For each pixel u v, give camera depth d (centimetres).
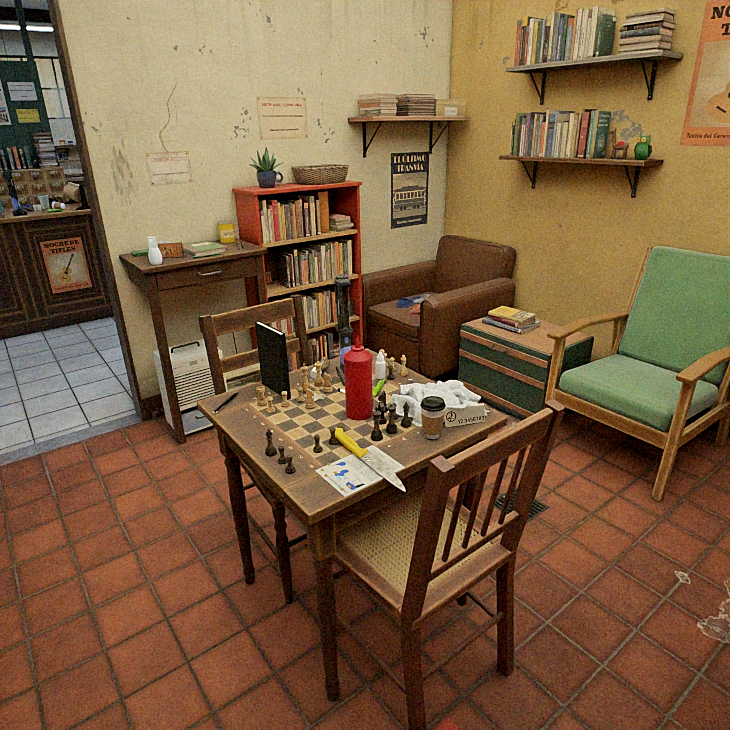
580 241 307.4
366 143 328.4
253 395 162.3
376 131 315.5
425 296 348.3
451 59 346.5
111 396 324.9
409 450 133.0
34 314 430.3
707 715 140.8
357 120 307.8
